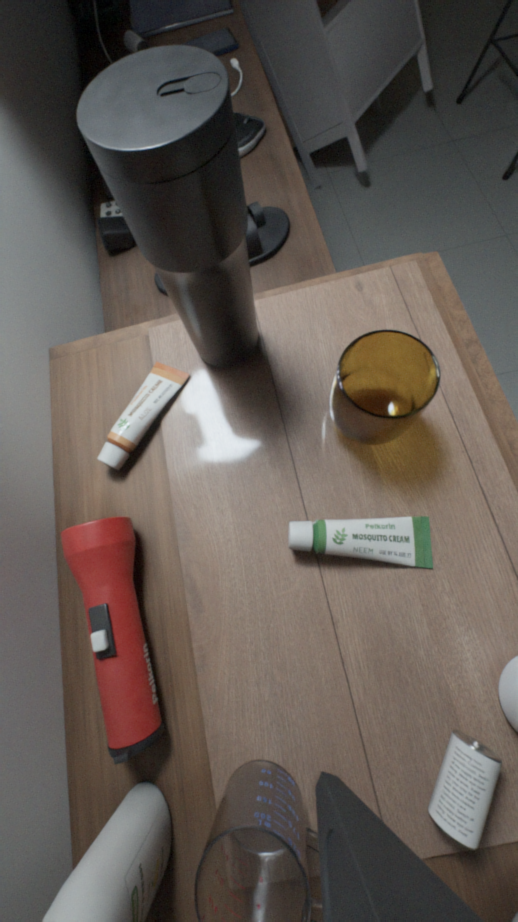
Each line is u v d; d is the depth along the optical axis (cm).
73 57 77.5
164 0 79.5
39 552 32.4
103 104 17.7
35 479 34.2
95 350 40.8
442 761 25.6
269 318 38.9
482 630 28.4
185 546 33.1
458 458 32.4
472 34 178.4
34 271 42.4
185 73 17.6
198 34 75.7
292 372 36.7
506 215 145.2
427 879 6.0
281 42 121.1
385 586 30.1
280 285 54.7
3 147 41.5
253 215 57.7
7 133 43.1
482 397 34.0
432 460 32.6
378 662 28.6
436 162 157.3
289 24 115.4
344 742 27.4
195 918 25.7
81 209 62.1
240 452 35.0
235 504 33.6
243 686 29.3
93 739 29.8
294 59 123.1
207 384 37.5
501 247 141.3
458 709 27.1
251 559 32.1
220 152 18.1
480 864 24.6
